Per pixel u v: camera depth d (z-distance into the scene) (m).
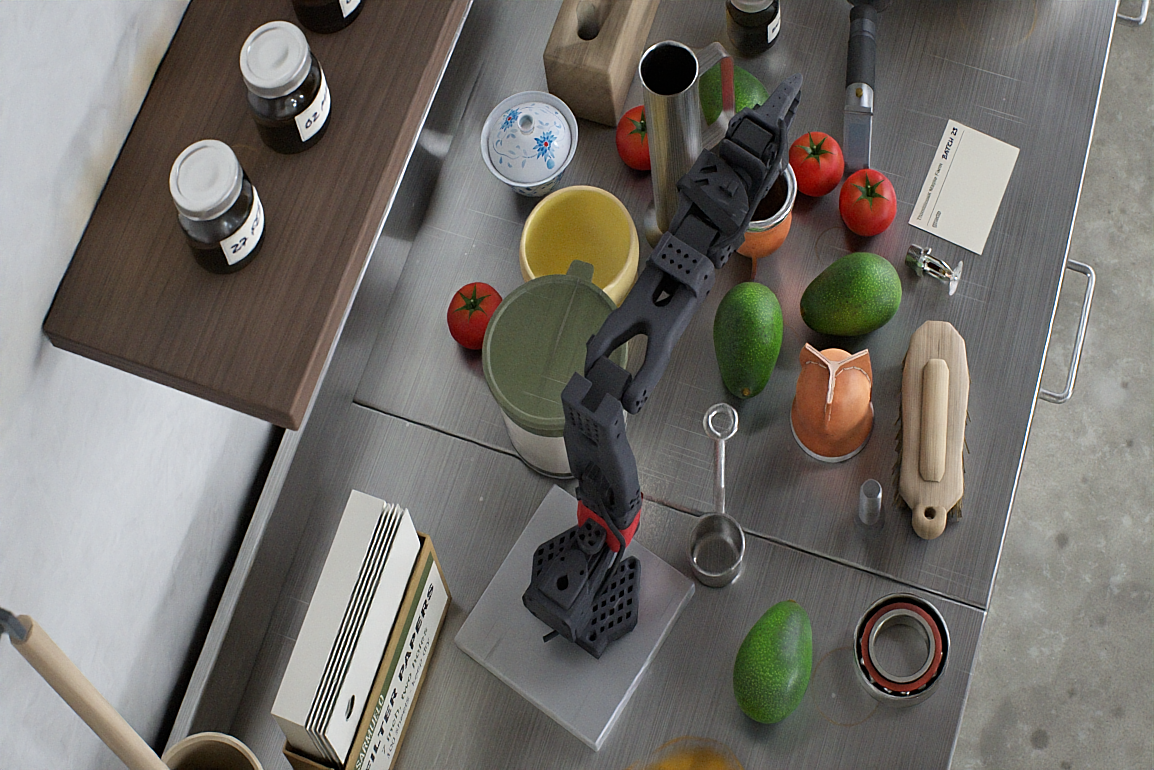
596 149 1.968
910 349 1.780
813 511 1.778
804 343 1.851
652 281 1.595
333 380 1.815
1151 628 2.603
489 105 2.005
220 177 1.281
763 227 1.799
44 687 1.454
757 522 1.780
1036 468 2.723
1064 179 1.894
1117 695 2.569
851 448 1.783
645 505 1.799
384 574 1.594
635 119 1.923
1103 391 2.760
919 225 1.889
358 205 1.344
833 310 1.802
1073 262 1.968
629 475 1.612
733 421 1.758
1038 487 2.710
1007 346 1.825
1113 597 2.629
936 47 1.976
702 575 1.740
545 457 1.783
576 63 1.911
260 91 1.313
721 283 1.888
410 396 1.874
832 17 2.005
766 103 1.631
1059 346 2.798
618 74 1.934
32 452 1.362
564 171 1.917
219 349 1.309
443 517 1.817
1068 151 1.907
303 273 1.326
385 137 1.366
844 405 1.737
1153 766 2.521
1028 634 2.622
